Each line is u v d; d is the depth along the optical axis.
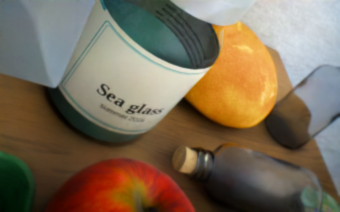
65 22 0.071
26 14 0.055
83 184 0.194
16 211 0.200
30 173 0.209
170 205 0.203
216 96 0.332
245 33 0.359
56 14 0.064
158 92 0.253
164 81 0.247
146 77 0.245
